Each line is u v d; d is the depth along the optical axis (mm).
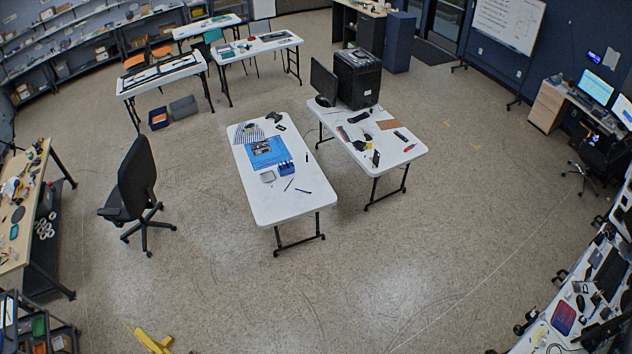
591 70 3025
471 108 4144
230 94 4352
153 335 1981
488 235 2641
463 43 5103
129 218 2184
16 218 1785
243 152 2535
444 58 5333
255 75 4745
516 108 4230
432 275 2393
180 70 3348
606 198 2865
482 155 3427
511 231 2655
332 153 3433
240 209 2893
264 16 6738
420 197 2986
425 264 2470
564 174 3133
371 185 3102
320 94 2990
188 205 2917
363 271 2446
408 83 4572
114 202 2268
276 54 5308
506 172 3226
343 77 2791
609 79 2798
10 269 1453
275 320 2152
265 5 6547
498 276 2333
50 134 3911
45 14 4015
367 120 2836
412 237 2665
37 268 1689
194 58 3558
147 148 2126
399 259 2515
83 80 5277
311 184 2286
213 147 3523
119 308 2102
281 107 4074
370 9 4458
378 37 4505
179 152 3473
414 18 4150
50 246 2218
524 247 2515
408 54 4613
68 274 2254
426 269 2436
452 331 2036
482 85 4678
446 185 3094
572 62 3274
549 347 1115
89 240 2555
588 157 2732
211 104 3981
